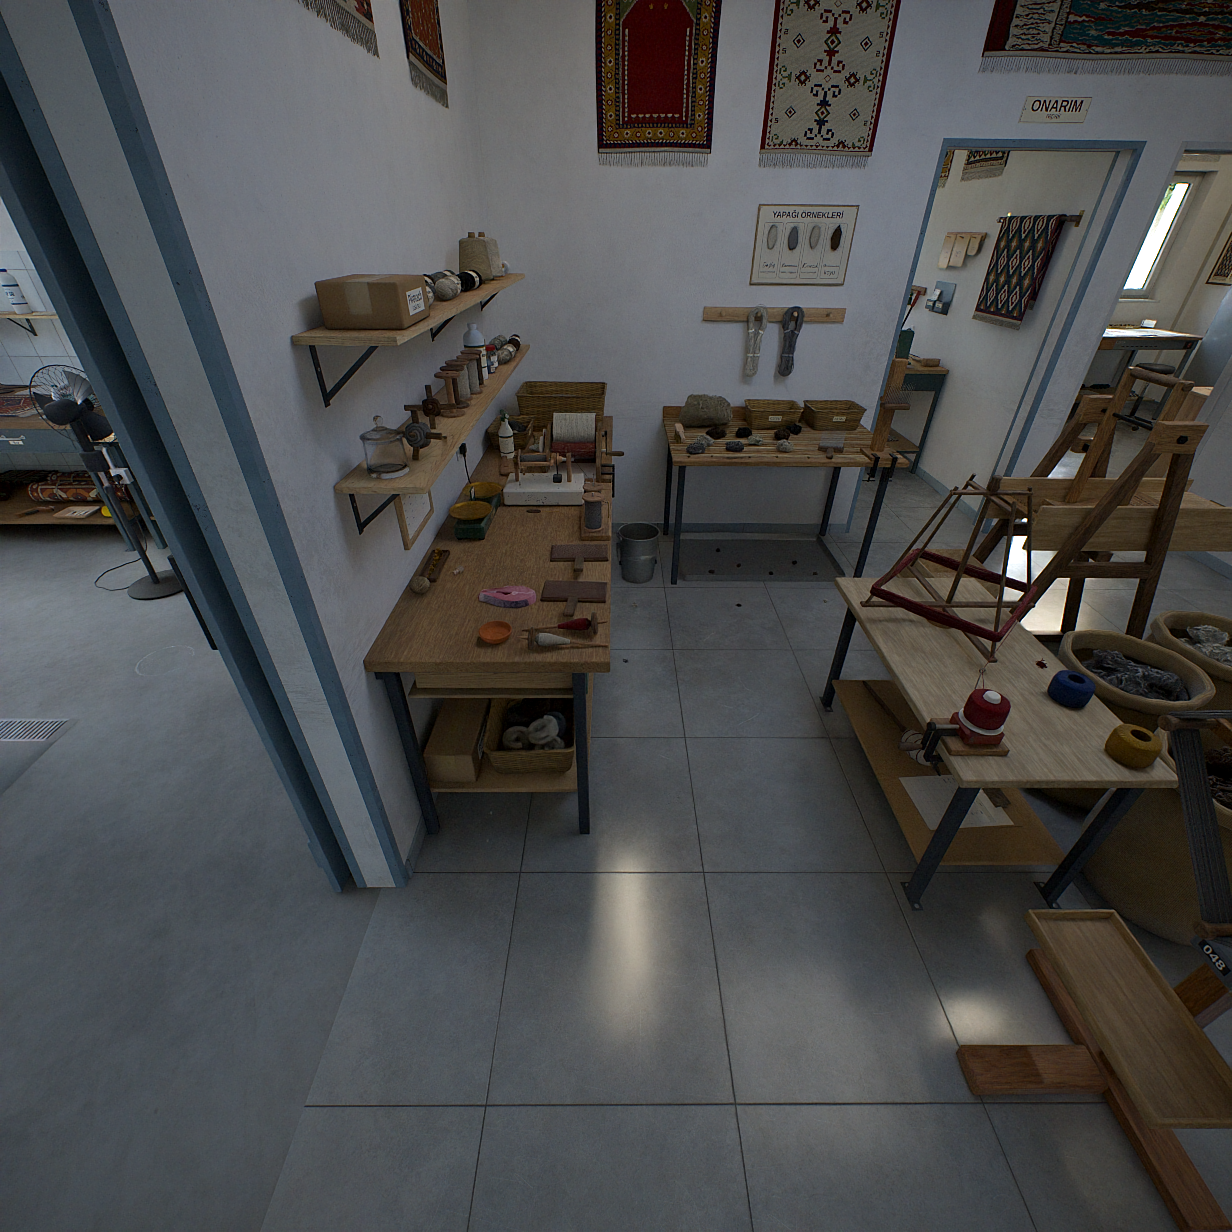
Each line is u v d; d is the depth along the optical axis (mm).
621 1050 1468
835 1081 1419
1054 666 1798
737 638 2955
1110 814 1572
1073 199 3301
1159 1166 1262
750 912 1769
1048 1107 1381
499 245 3049
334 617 1353
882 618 2012
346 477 1388
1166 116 2773
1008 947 1689
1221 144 2834
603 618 1676
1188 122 2786
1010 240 3713
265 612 1236
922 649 1865
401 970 1621
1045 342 3442
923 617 1835
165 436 1023
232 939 1687
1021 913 1774
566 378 3424
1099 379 7005
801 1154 1306
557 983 1597
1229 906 1073
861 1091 1403
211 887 1819
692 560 3639
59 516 3585
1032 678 1748
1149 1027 1199
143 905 1769
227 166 973
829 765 2258
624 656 2822
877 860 1919
